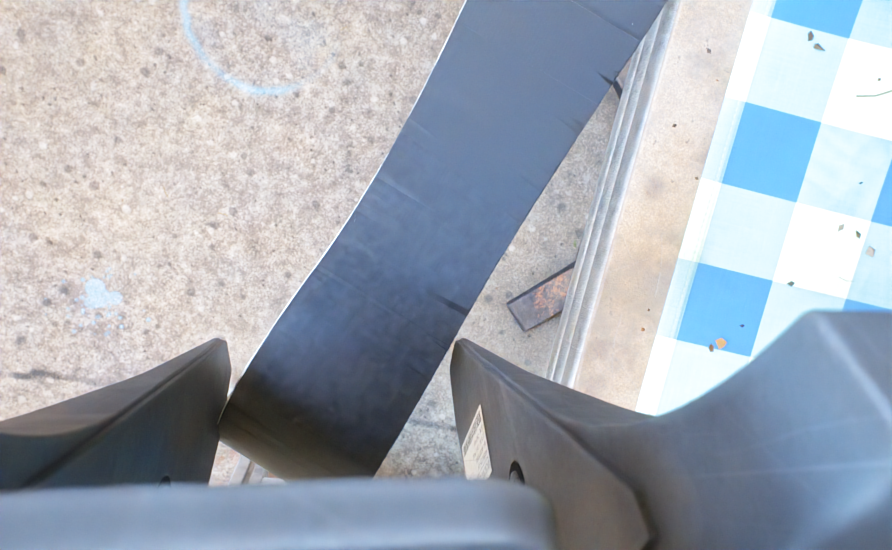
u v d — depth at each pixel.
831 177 0.298
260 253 1.008
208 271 1.002
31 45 0.943
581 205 1.053
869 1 0.291
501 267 1.050
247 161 0.991
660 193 0.292
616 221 0.291
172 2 0.956
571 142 0.137
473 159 0.142
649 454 0.065
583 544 0.079
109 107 0.962
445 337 0.140
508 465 0.109
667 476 0.061
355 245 0.143
